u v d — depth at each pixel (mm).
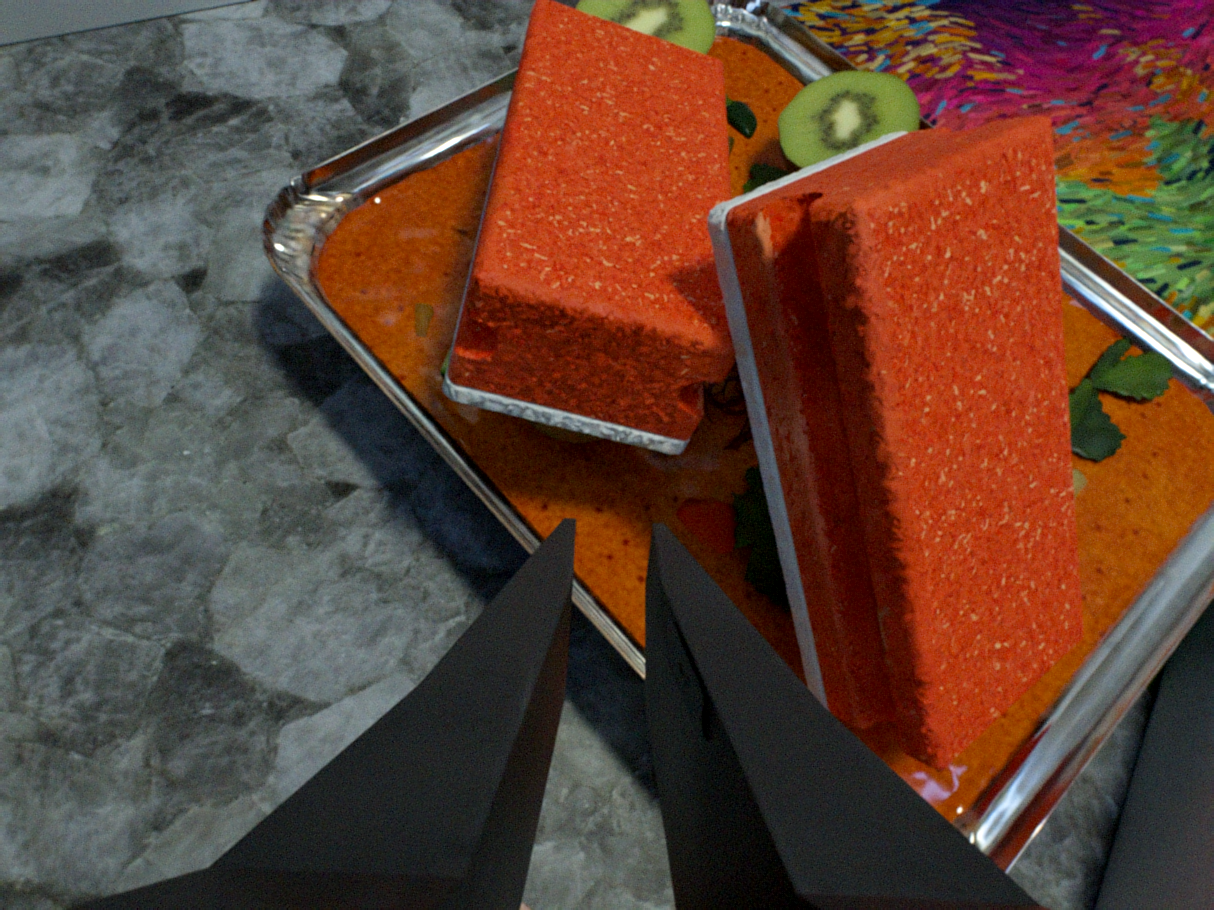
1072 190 466
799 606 247
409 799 64
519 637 85
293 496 330
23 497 317
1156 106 508
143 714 289
